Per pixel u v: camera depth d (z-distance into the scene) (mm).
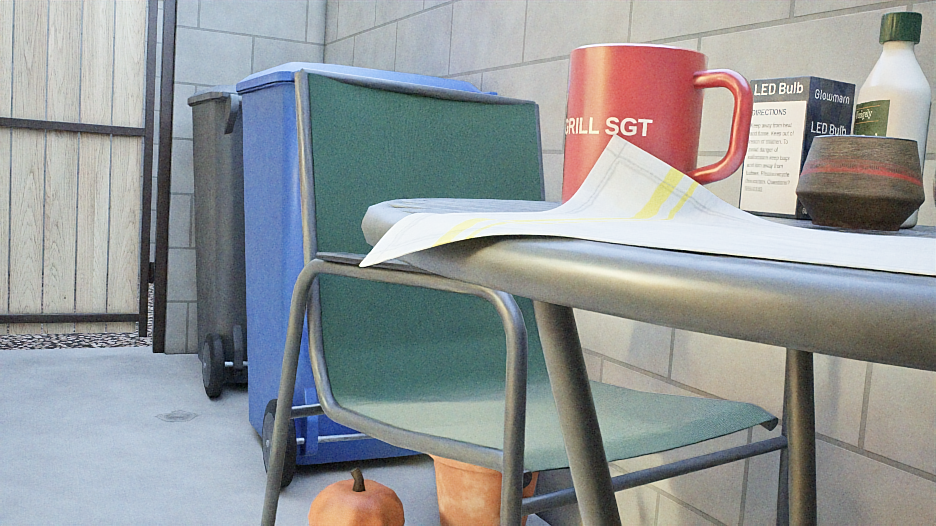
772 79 745
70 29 3037
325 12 3362
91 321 3150
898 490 1132
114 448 2183
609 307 260
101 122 3116
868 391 1175
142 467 2064
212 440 2297
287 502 1911
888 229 531
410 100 1406
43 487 1901
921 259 283
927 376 1098
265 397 2187
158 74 5226
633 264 253
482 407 1289
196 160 2969
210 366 2645
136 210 3203
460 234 307
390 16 2761
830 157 532
